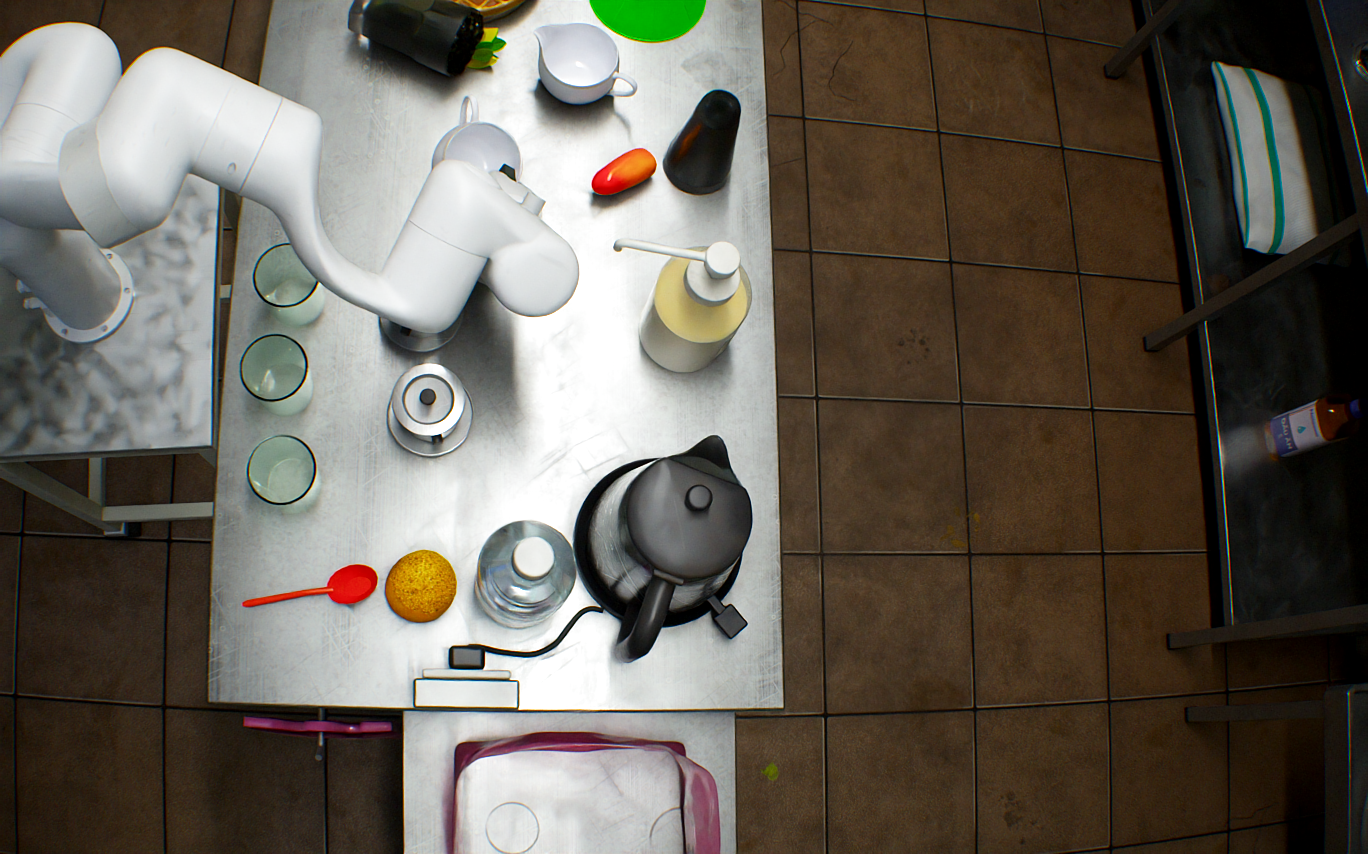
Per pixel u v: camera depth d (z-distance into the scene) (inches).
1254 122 87.00
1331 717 69.01
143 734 75.40
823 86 94.53
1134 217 97.37
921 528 88.05
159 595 77.59
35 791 73.00
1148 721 88.09
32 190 30.96
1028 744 86.05
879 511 87.76
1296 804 88.96
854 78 95.22
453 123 52.32
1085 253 95.63
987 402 91.13
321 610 47.03
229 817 75.34
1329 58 67.11
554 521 49.44
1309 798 89.29
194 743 75.96
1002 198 95.26
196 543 78.79
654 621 41.40
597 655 48.60
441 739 52.81
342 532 47.83
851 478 87.91
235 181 33.26
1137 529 91.23
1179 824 86.80
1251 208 86.01
